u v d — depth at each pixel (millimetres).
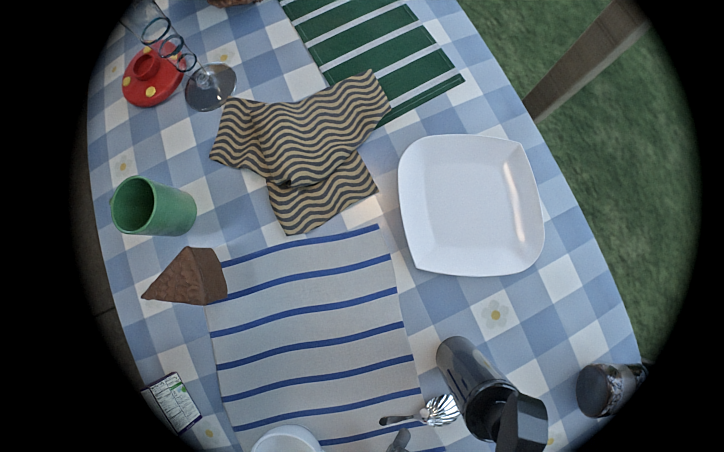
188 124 457
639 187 1255
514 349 396
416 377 387
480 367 282
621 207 1234
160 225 353
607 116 1324
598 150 1287
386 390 383
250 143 440
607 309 407
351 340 396
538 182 445
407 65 478
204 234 422
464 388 263
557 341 398
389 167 446
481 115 466
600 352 394
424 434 370
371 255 419
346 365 389
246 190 436
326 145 436
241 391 378
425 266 395
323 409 376
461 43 492
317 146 432
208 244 420
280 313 402
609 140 1298
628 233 1211
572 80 733
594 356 393
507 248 415
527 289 413
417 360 393
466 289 412
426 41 488
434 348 396
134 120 458
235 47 487
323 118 452
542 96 875
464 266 400
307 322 400
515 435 183
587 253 424
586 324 403
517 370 390
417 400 380
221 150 444
